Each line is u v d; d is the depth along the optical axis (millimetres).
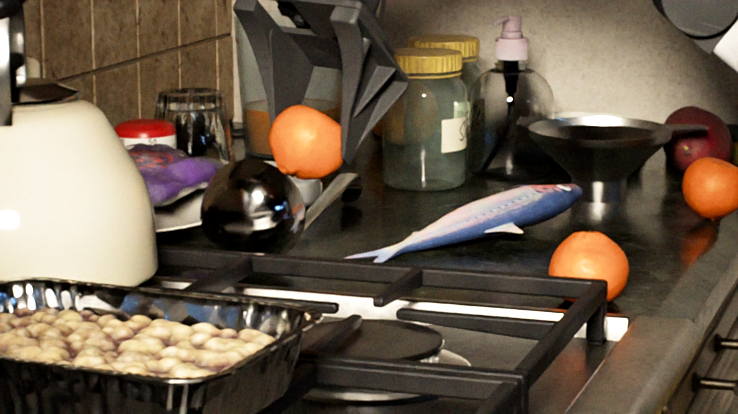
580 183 1699
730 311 1782
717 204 1590
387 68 1381
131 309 1055
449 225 1515
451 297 1360
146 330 1009
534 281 1267
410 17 2069
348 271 1311
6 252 1173
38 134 1196
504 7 2031
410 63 1726
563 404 1134
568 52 2018
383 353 1160
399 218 1632
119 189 1223
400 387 1053
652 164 1885
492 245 1527
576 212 1654
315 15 1358
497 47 1798
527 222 1544
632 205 1683
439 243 1499
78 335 1001
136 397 905
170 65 1985
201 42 2063
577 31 2010
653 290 1377
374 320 1236
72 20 1764
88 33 1797
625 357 1177
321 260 1318
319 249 1515
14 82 1238
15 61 1236
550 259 1477
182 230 1523
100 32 1822
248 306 1027
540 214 1551
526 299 1353
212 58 2091
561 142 1656
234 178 1417
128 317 1056
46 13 1714
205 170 1607
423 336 1196
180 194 1562
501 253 1498
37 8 1698
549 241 1540
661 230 1580
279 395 990
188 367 940
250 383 944
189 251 1350
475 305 1308
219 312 1034
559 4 2010
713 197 1587
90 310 1065
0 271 1174
